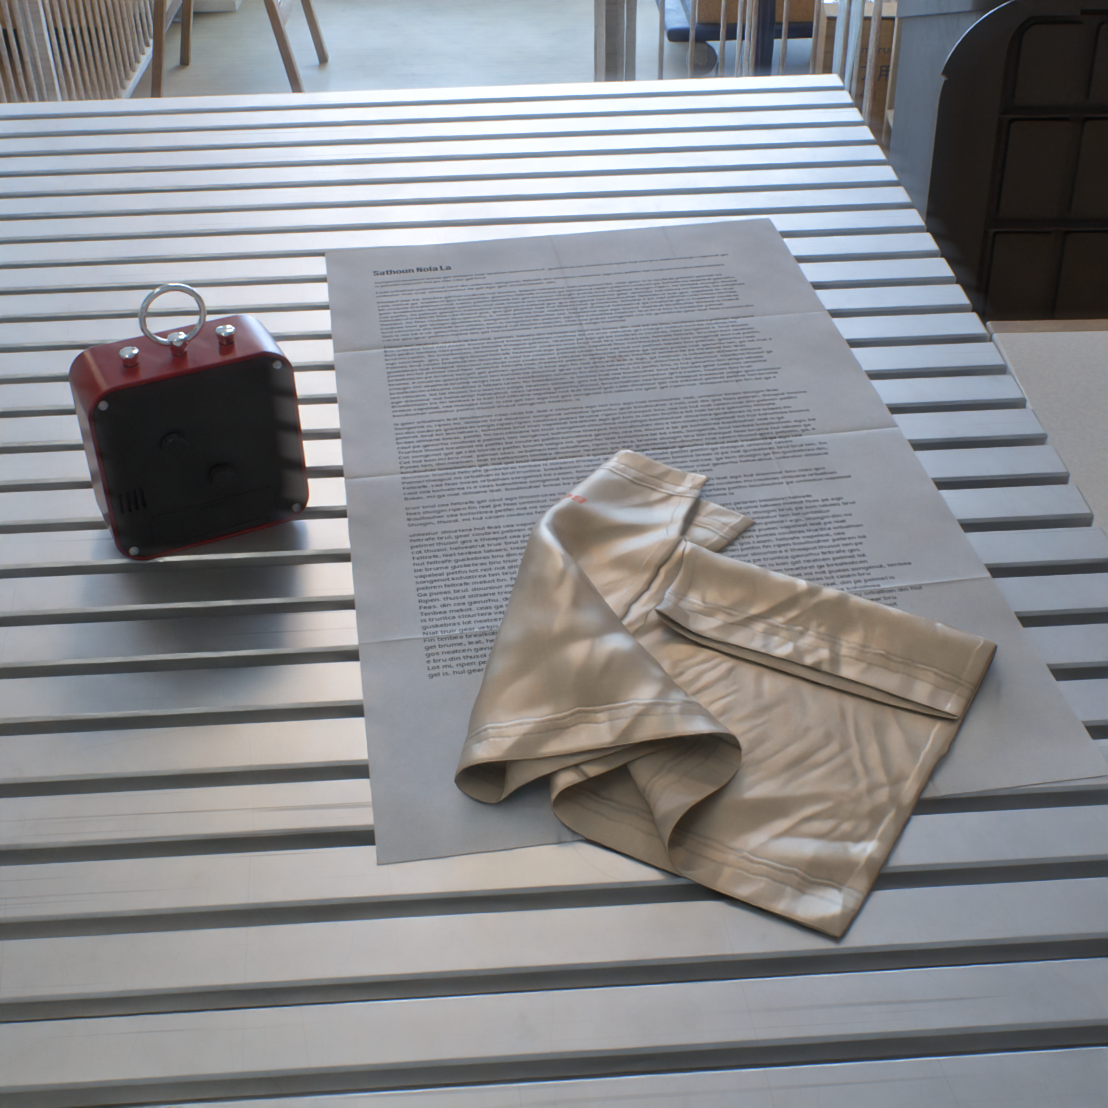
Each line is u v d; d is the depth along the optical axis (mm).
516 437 796
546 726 605
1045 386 1079
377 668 656
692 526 728
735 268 943
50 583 705
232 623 681
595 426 804
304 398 833
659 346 869
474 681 648
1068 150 1878
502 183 1047
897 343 876
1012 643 663
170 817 590
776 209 1012
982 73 1806
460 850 574
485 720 611
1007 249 1933
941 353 859
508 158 1089
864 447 785
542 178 1063
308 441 796
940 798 595
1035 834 577
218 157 1088
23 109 1164
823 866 563
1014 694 638
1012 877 571
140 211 1022
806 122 1125
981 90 1816
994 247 1931
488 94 1177
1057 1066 499
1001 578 699
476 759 592
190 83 3705
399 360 860
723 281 930
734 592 683
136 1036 512
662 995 522
